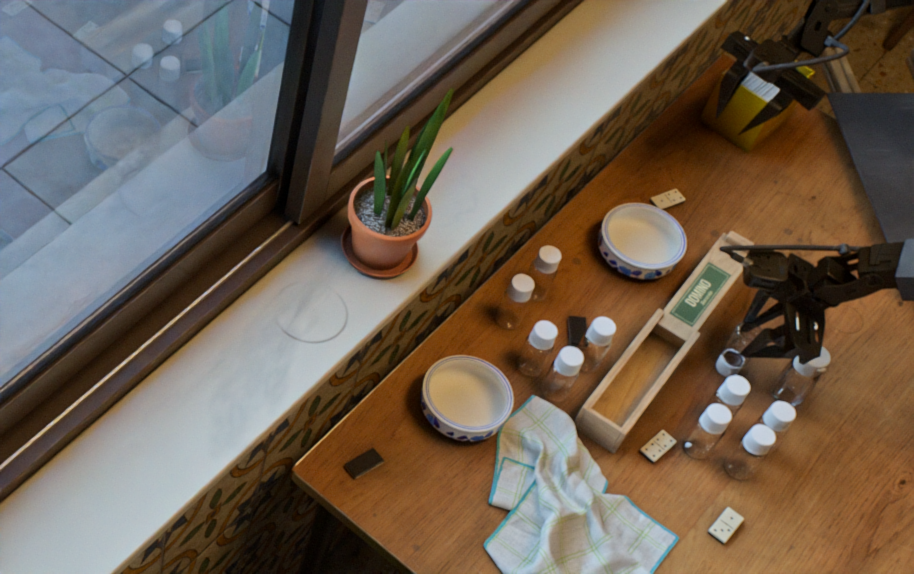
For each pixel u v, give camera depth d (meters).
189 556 1.952
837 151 2.242
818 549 1.839
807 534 1.851
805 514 1.868
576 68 2.096
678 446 1.927
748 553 1.835
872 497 1.884
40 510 1.665
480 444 1.926
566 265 2.105
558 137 2.016
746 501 1.879
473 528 1.852
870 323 2.049
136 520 1.659
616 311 2.057
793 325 1.830
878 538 1.849
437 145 2.005
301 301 1.845
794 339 1.818
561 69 2.094
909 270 1.724
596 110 2.047
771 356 1.899
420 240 1.905
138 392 1.761
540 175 1.977
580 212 2.164
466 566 1.821
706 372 1.997
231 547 2.091
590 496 1.845
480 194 1.953
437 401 1.955
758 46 1.947
